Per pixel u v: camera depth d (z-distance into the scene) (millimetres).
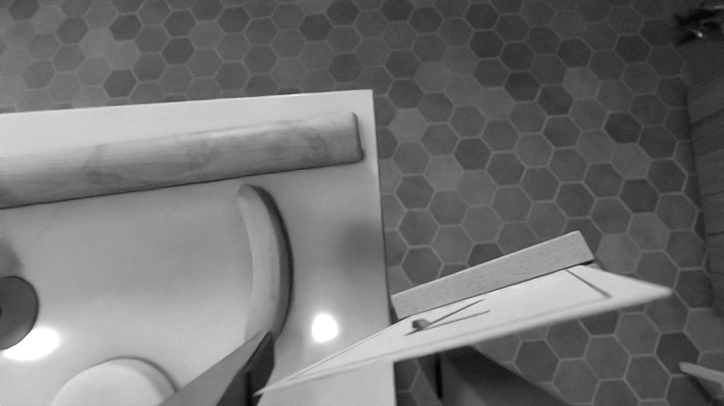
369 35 1393
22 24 1447
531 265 176
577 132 1279
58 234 317
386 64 1361
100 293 304
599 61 1341
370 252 306
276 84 1355
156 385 268
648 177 1235
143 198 323
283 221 314
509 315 81
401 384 1106
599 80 1324
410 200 1238
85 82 1378
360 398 280
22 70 1398
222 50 1395
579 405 1080
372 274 302
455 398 87
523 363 1110
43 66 1400
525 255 178
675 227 1193
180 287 304
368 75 1353
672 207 1208
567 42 1363
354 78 1352
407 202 1237
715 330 1118
